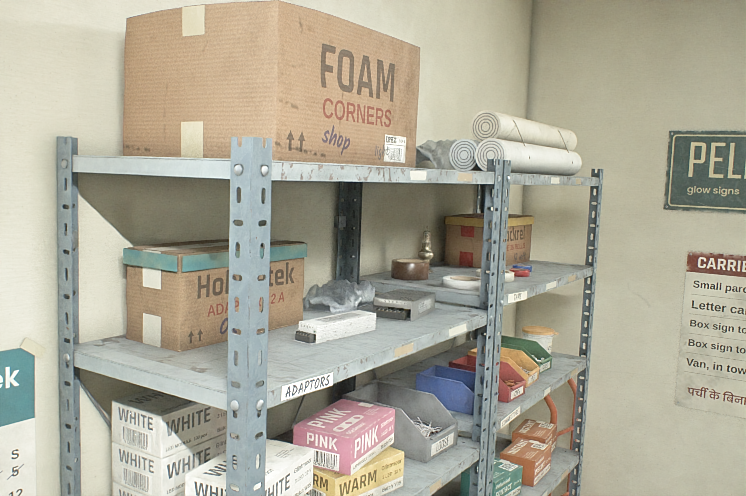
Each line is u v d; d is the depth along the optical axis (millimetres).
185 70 1144
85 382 1298
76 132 1239
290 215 1750
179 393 1075
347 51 1202
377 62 1285
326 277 1899
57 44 1193
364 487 1403
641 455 2839
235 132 1101
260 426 1022
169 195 1426
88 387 1305
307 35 1105
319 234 1856
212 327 1284
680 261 2712
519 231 2415
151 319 1263
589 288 2456
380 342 1354
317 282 1867
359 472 1388
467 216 2298
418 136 2245
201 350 1244
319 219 1851
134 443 1246
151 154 1198
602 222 2862
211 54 1113
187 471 1266
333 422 1429
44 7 1168
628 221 2807
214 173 1004
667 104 2699
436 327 1505
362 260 2038
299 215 1780
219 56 1104
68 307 1207
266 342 1018
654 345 2785
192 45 1134
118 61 1298
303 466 1258
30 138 1168
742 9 2538
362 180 1193
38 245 1197
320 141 1157
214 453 1322
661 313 2762
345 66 1203
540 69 2957
